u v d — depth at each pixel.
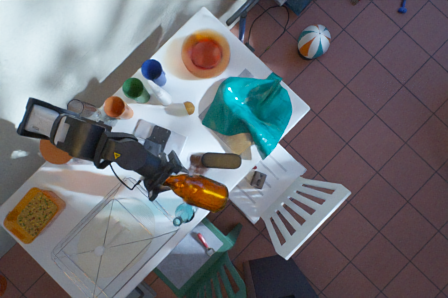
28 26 0.663
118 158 0.416
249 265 1.559
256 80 0.903
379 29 1.702
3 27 0.618
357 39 1.700
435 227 1.652
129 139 0.441
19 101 0.822
